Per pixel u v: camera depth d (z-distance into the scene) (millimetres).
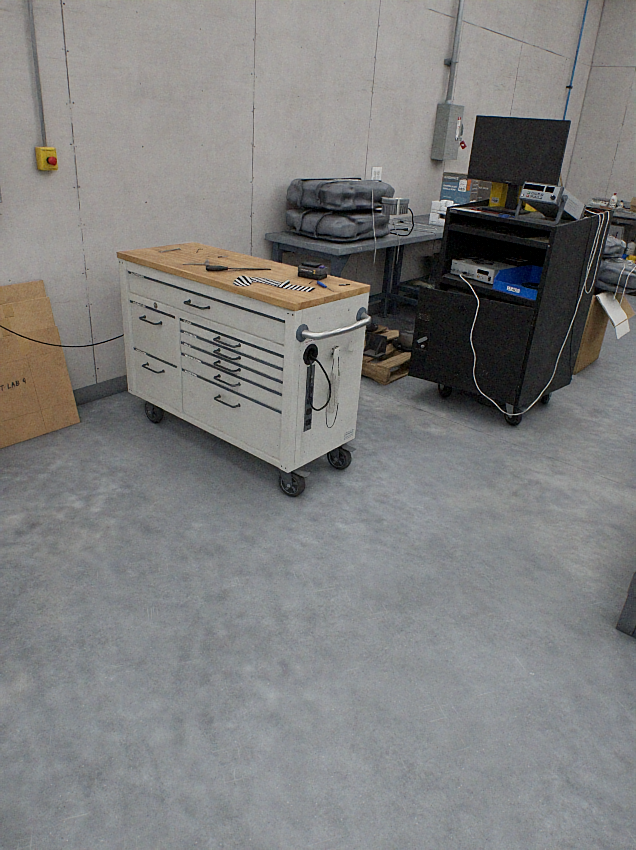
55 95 2827
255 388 2647
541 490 2950
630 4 6944
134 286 3002
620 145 7456
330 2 3915
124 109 3107
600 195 7773
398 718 1760
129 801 1495
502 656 1994
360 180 4098
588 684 1908
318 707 1777
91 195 3126
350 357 2727
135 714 1717
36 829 1418
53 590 2138
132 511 2591
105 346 3487
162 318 2932
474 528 2634
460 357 3500
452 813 1517
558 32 6468
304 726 1718
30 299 3038
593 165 7719
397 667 1928
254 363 2603
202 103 3446
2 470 2813
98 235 3230
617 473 3147
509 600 2238
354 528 2582
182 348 2900
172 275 2762
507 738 1720
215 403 2862
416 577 2323
